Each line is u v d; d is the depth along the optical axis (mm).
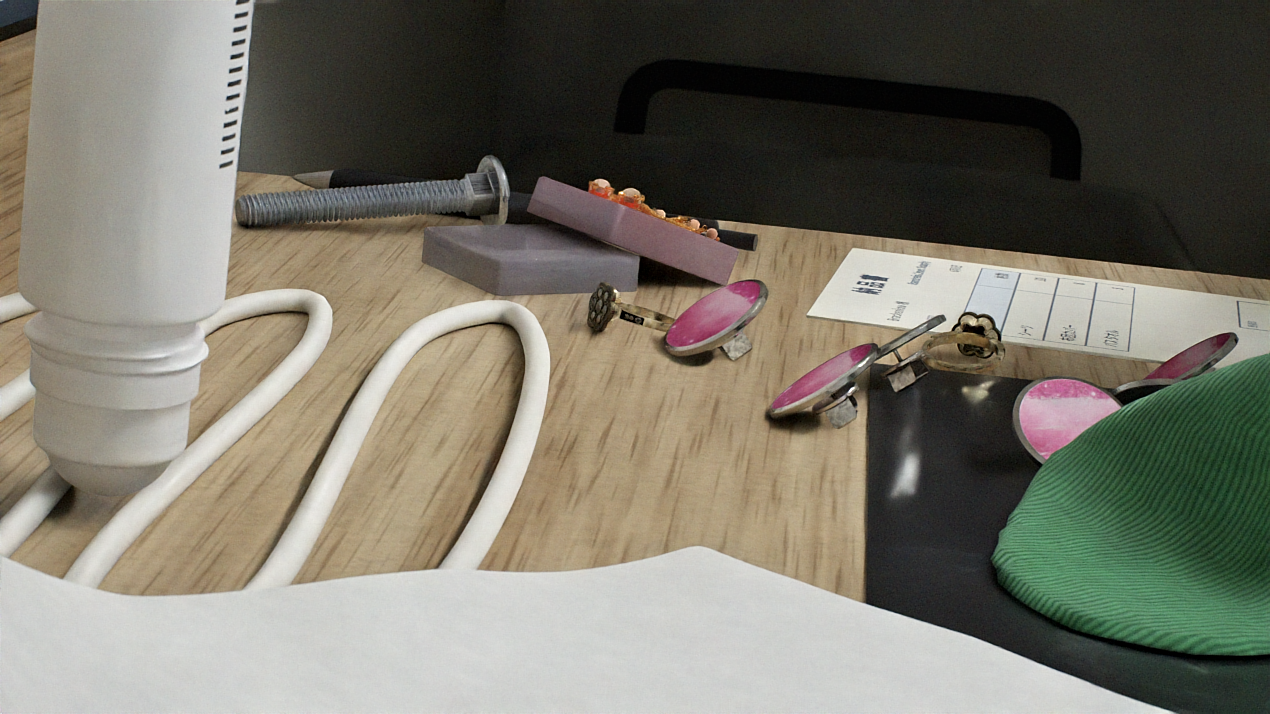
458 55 1772
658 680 450
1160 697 462
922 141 1984
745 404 639
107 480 503
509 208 825
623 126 1900
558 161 1857
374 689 422
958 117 1921
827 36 1974
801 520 551
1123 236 1841
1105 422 568
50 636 390
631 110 1906
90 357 491
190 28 477
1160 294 813
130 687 390
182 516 514
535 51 1992
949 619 494
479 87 1894
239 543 502
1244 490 528
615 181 1895
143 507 500
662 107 1993
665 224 751
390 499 538
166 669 404
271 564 474
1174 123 1968
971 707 448
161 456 503
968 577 520
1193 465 539
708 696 445
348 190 794
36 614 394
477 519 512
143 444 500
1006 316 761
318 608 447
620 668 454
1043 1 1958
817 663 464
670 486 566
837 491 574
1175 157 1973
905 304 764
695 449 596
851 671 461
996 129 1979
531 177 1716
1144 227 1762
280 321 678
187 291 492
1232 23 1950
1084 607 497
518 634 459
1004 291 795
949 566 526
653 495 559
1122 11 1955
